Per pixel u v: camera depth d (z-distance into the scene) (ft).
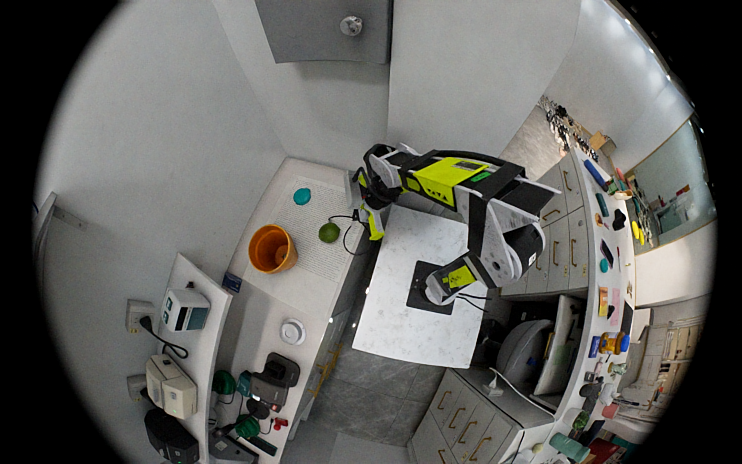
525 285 3.086
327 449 2.288
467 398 2.156
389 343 1.624
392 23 0.569
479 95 0.786
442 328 1.658
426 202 2.449
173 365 0.758
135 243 0.700
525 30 0.339
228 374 1.456
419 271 1.799
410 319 1.697
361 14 0.516
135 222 0.682
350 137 1.782
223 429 0.698
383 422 3.174
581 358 1.118
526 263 0.493
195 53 0.600
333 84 1.215
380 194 1.378
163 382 0.516
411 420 3.173
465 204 0.588
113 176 0.408
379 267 1.864
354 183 1.330
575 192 2.164
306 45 0.723
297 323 1.744
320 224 2.104
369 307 1.740
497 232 0.501
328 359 2.881
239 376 1.376
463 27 0.476
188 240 1.285
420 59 0.725
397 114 1.144
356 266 2.605
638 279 3.327
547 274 2.535
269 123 1.867
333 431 3.011
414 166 0.881
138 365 0.530
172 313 0.683
